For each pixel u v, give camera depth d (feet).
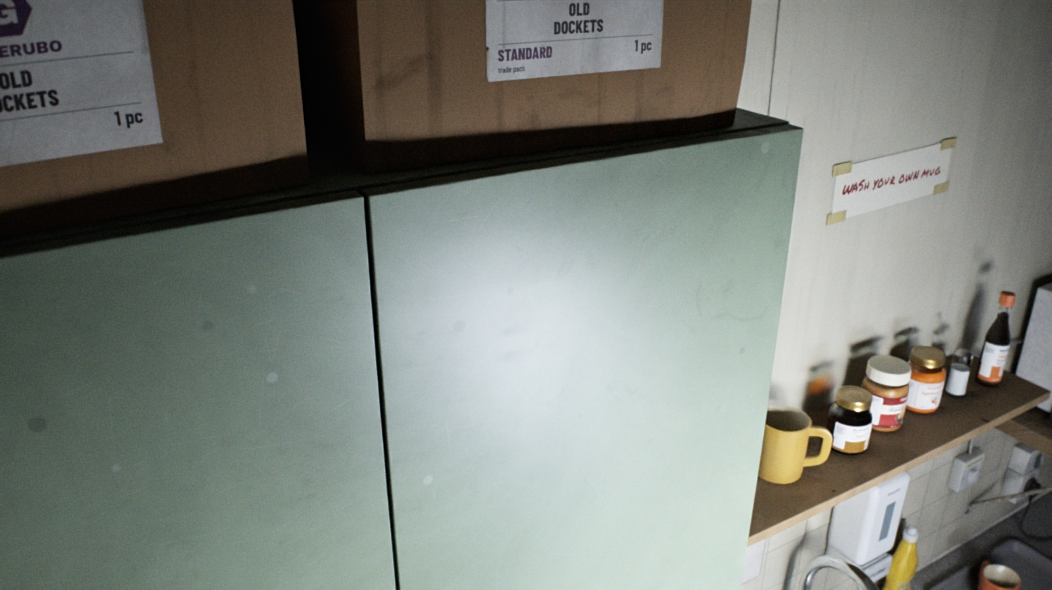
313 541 2.179
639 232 2.362
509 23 2.065
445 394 2.225
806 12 3.805
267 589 2.159
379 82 1.980
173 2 1.679
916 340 5.219
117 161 1.726
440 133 2.090
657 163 2.309
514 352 2.290
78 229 1.705
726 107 2.477
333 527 2.195
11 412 1.688
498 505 2.459
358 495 2.199
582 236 2.268
